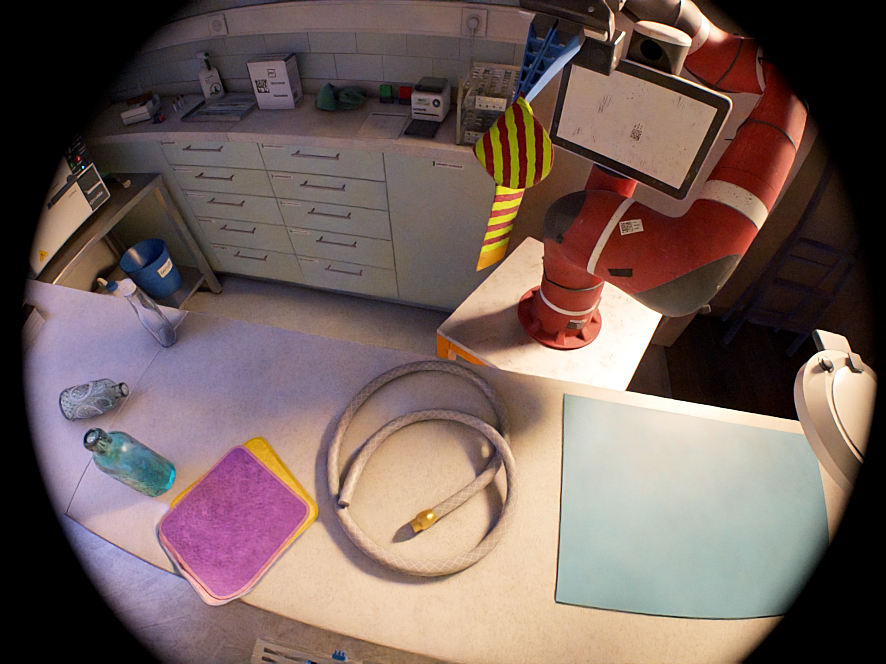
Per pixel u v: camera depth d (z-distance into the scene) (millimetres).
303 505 541
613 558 511
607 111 541
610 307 952
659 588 486
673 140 503
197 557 487
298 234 1646
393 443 609
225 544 501
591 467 592
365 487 567
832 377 365
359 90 1371
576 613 472
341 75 1404
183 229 1645
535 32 351
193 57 1395
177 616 427
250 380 669
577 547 521
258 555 496
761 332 1959
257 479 559
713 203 504
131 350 697
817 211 1392
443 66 1320
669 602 474
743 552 510
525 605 478
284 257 1783
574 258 624
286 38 1310
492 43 1227
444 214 1421
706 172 1420
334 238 1626
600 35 321
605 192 585
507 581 496
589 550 518
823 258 1554
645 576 496
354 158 1302
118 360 682
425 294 1798
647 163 549
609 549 519
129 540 494
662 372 1780
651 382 1748
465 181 1295
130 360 683
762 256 1649
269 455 587
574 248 605
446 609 474
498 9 1108
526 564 509
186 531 506
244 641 420
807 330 1677
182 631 417
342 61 1359
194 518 518
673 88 460
